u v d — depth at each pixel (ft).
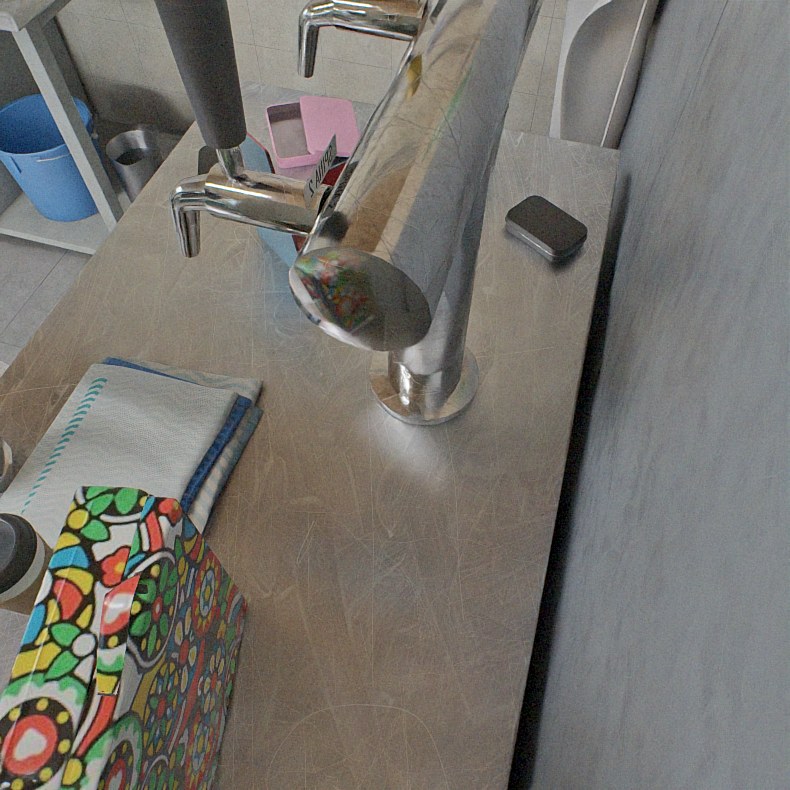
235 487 2.057
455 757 1.661
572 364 2.322
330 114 3.011
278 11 5.726
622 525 1.412
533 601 1.873
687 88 2.013
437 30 1.384
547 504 2.034
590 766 1.187
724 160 1.328
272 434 2.161
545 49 5.334
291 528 1.986
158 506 1.237
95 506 1.233
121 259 2.580
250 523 1.993
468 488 2.061
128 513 1.228
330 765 1.649
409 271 1.050
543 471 2.095
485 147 1.307
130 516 1.225
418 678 1.760
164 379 2.195
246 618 1.842
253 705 1.722
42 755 1.011
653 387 1.450
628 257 2.373
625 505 1.432
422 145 1.175
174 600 1.268
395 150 1.162
